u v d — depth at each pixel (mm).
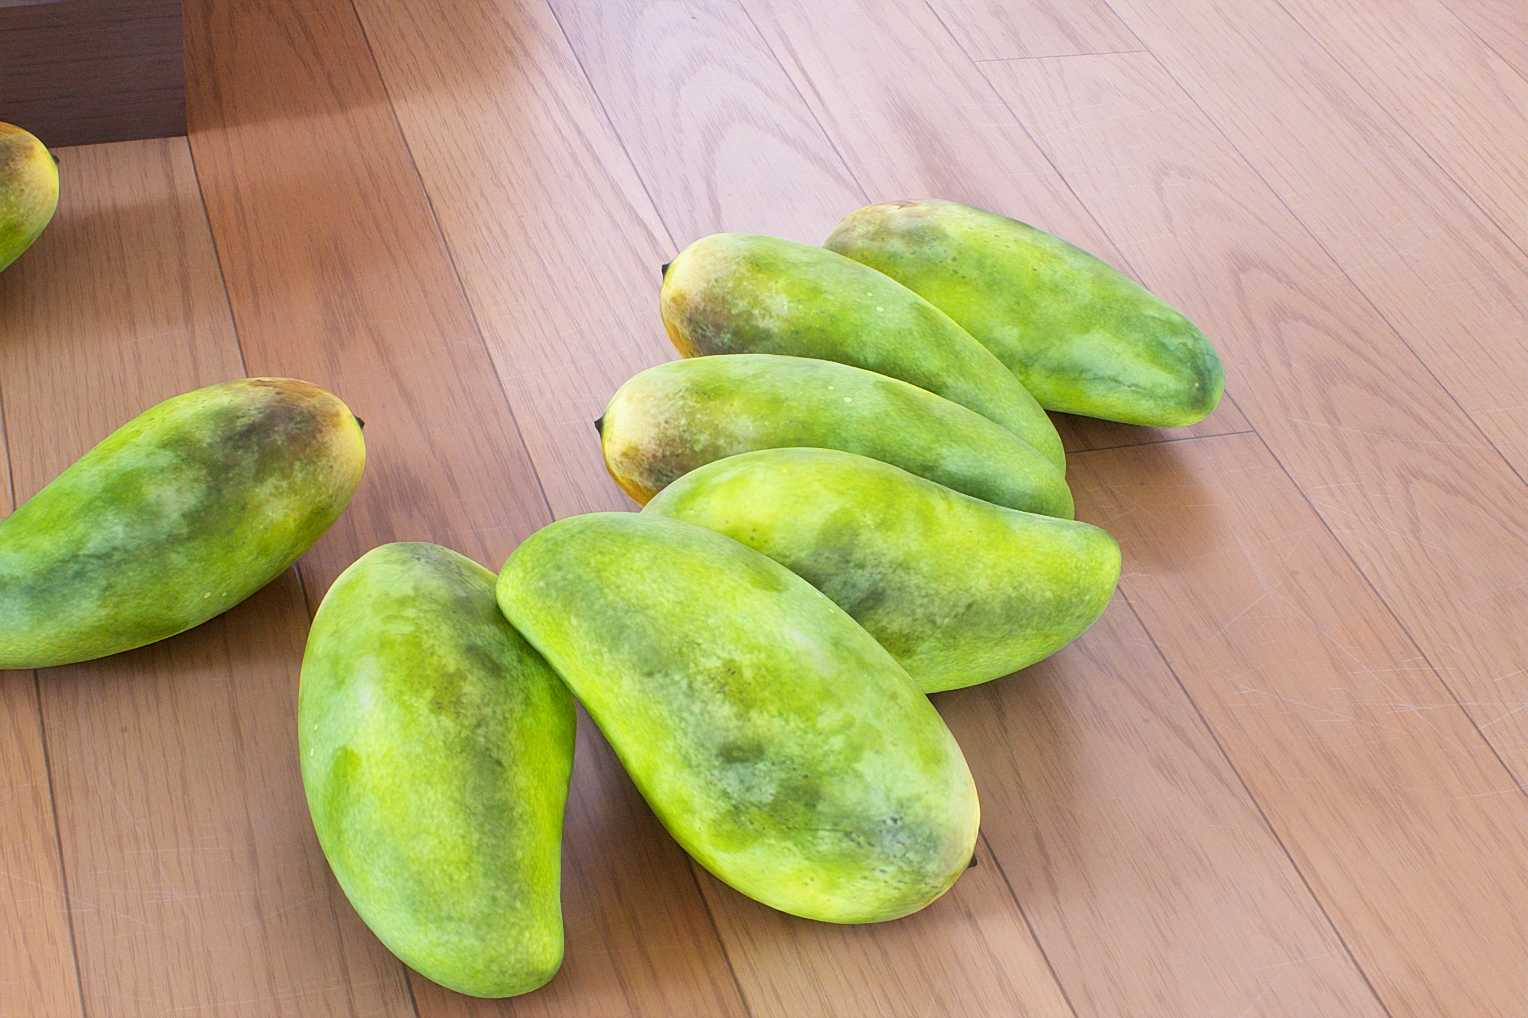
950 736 700
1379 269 1011
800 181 1027
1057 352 875
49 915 686
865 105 1082
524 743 691
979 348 842
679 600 691
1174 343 877
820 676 683
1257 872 737
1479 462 910
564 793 703
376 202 990
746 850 685
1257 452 903
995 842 738
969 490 785
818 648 687
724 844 688
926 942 705
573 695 774
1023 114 1087
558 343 923
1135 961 705
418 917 659
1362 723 792
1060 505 802
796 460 741
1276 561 854
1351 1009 696
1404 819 759
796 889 687
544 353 917
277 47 1085
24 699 753
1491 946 719
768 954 697
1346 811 760
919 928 709
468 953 657
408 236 972
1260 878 735
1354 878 737
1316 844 748
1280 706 796
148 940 682
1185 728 784
